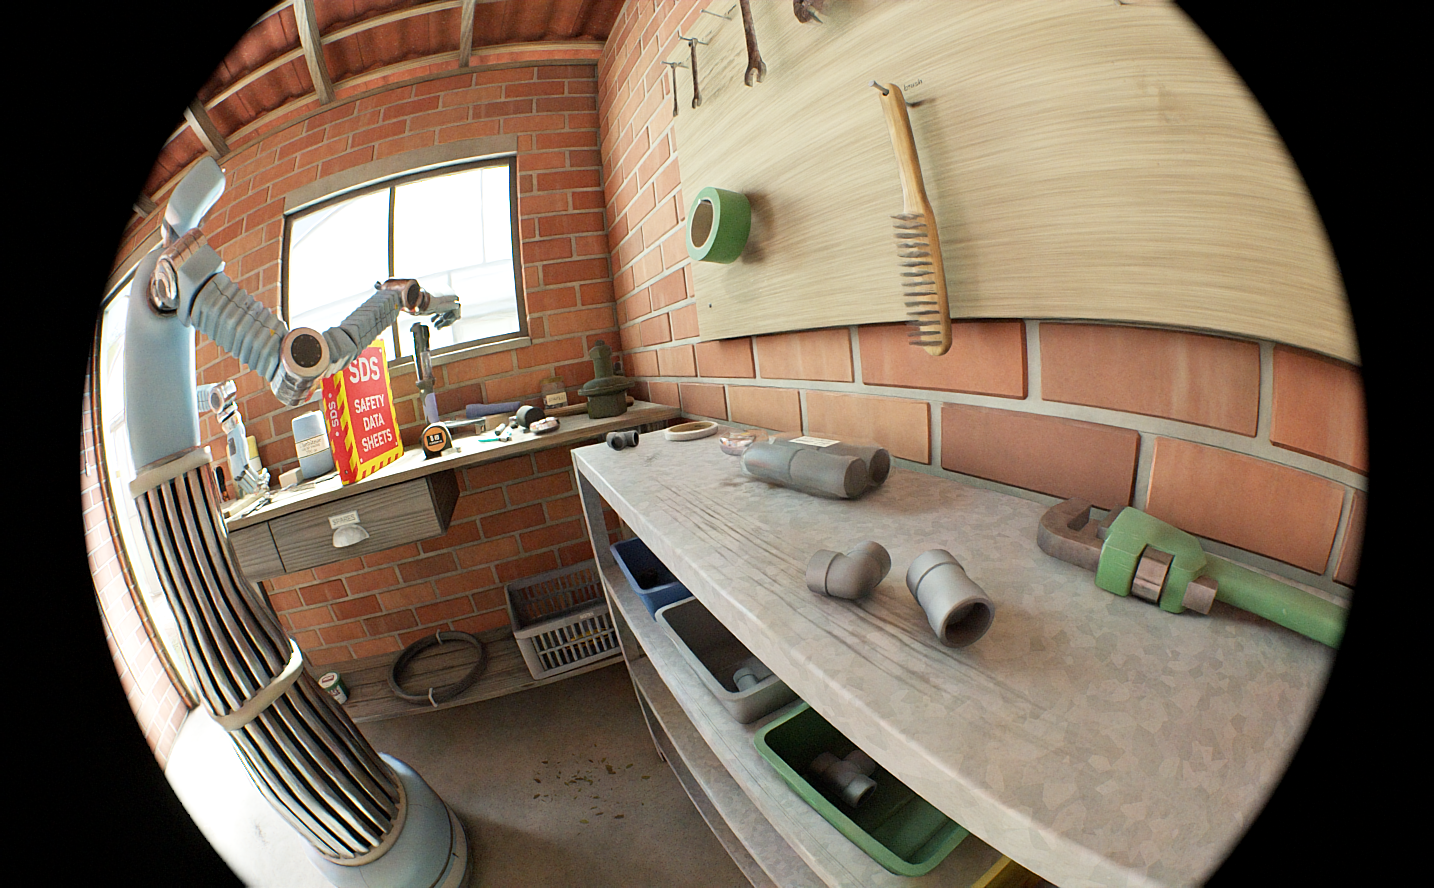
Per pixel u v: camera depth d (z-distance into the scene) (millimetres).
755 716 429
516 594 1226
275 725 316
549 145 1132
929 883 198
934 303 322
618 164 1095
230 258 609
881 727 153
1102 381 256
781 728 350
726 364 802
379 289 654
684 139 671
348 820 349
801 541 331
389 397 870
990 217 279
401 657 1016
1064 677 141
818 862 249
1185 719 79
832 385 569
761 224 556
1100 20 86
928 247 312
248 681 297
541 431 886
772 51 407
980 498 353
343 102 680
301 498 615
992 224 280
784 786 343
